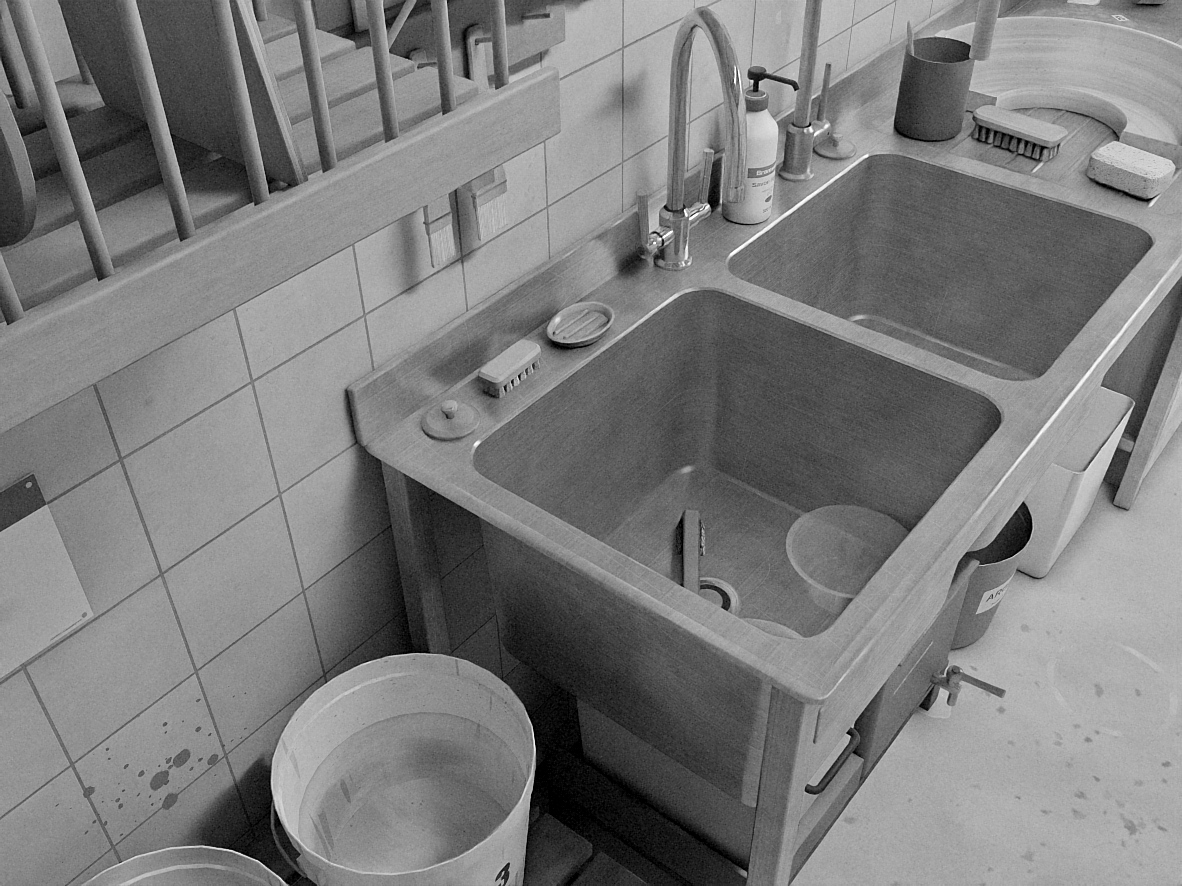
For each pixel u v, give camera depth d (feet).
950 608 6.304
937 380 4.658
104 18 2.460
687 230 5.187
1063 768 6.698
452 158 2.465
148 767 4.157
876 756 6.309
